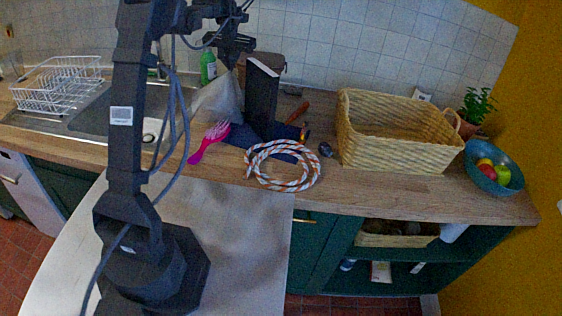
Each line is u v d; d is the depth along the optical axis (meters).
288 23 0.918
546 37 0.638
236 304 0.378
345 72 1.027
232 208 0.528
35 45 0.969
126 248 0.308
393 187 0.680
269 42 0.971
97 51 1.010
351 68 1.013
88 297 0.210
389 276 1.191
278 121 0.846
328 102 0.999
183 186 0.553
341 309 1.222
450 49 0.906
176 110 1.034
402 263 1.285
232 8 0.561
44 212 0.927
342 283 1.177
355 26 0.902
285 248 0.472
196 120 0.805
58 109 0.773
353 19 0.886
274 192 0.576
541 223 0.634
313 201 0.615
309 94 1.030
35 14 0.855
